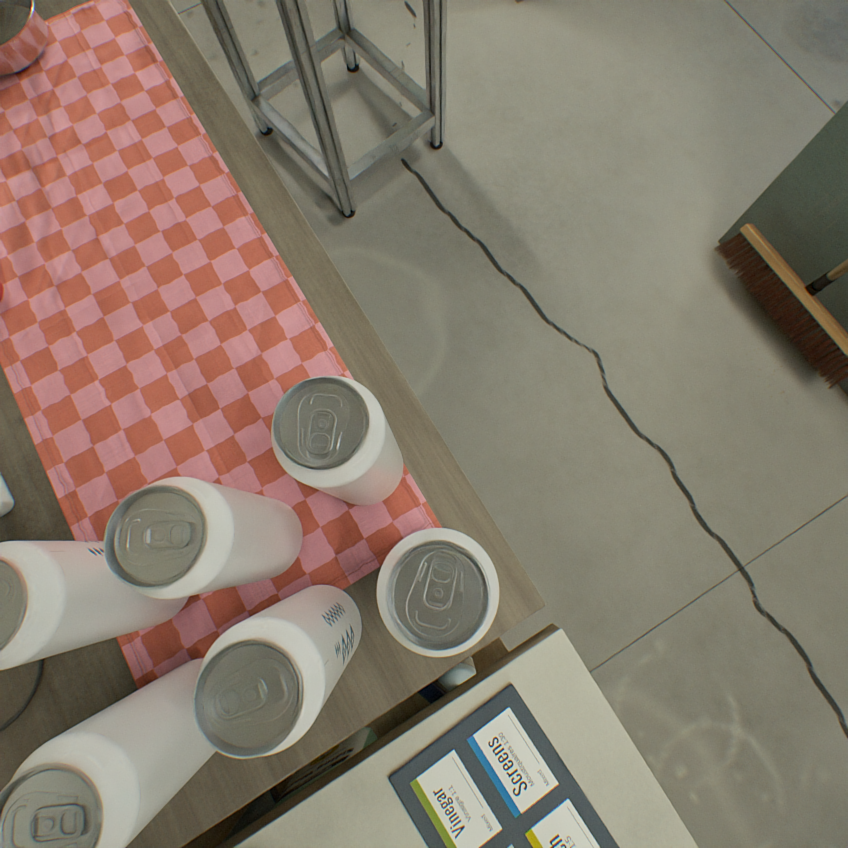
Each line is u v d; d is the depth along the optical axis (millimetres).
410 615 257
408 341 1433
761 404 1377
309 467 274
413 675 403
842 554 1282
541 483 1334
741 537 1295
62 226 502
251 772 389
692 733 1191
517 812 375
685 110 1606
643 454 1348
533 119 1605
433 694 797
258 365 465
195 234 498
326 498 436
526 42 1678
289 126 1444
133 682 405
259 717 246
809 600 1257
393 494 436
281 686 249
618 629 1247
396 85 1499
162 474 442
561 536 1301
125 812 245
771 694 1208
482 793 379
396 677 403
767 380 1392
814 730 1189
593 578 1276
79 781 239
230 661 251
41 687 405
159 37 559
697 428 1363
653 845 374
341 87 1644
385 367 465
